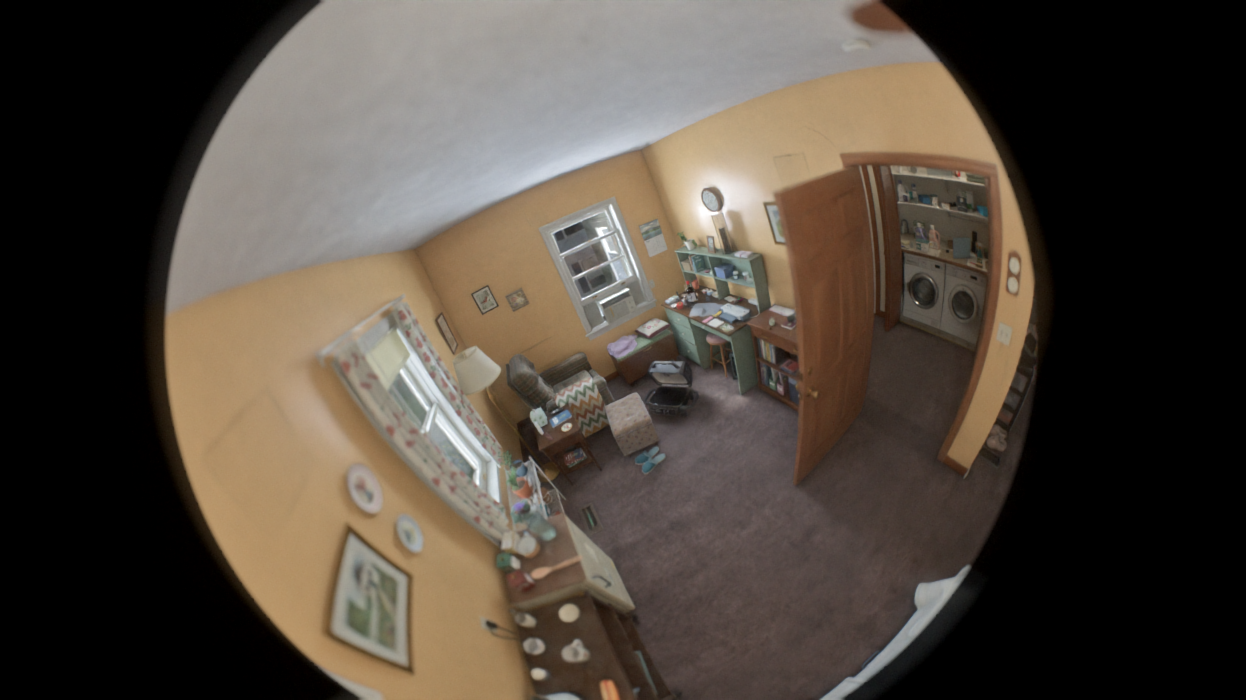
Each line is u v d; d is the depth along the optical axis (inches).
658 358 148.68
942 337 72.33
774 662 28.53
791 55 27.05
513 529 67.74
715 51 26.73
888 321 94.55
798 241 42.51
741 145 77.80
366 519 28.08
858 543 43.83
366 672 7.77
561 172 113.79
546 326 144.34
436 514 45.93
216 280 11.96
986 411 25.26
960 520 22.93
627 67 28.86
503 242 126.80
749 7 14.01
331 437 30.24
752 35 21.01
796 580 45.99
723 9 15.02
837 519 53.71
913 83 17.40
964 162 16.76
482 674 21.40
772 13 14.48
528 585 43.29
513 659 29.90
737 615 45.32
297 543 14.02
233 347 15.73
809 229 43.01
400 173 31.91
